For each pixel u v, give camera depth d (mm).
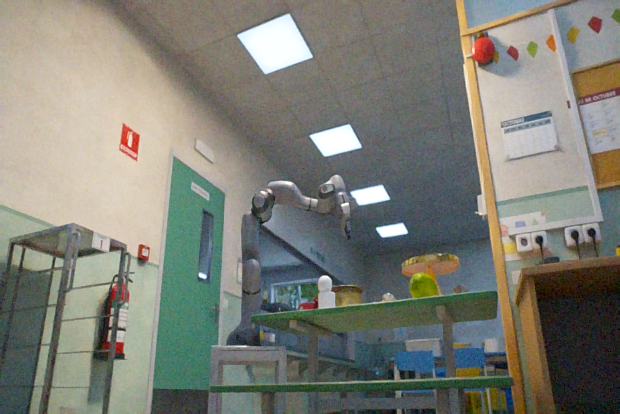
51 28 2911
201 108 4528
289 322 2118
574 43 2535
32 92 2720
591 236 2173
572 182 2336
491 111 2646
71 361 2740
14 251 2487
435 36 3961
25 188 2597
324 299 2067
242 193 5127
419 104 4890
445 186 6842
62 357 2685
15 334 2432
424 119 5160
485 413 6664
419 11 3691
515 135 2538
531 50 2638
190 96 4366
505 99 2628
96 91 3216
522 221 2395
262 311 11107
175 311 3742
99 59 3282
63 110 2921
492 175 2538
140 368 3279
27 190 2608
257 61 4221
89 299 2928
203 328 4086
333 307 1906
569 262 1640
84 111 3088
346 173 6407
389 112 5027
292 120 5157
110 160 3263
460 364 4105
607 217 2218
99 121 3208
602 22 2497
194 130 4358
